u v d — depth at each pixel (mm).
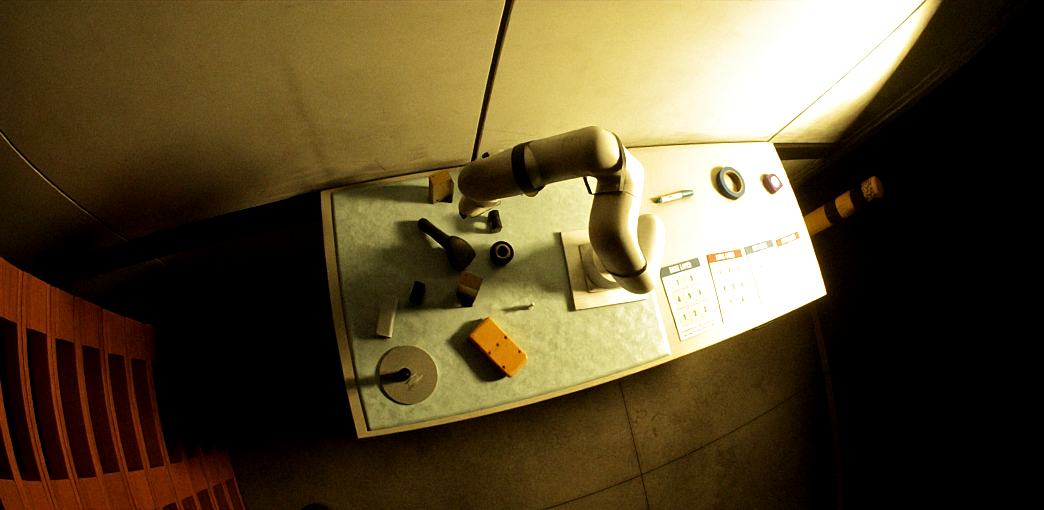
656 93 1020
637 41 799
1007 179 2106
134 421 799
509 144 1121
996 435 1553
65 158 432
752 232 1279
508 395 975
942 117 2847
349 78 699
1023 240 1920
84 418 531
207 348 1545
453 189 1014
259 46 530
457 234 1067
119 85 408
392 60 693
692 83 998
